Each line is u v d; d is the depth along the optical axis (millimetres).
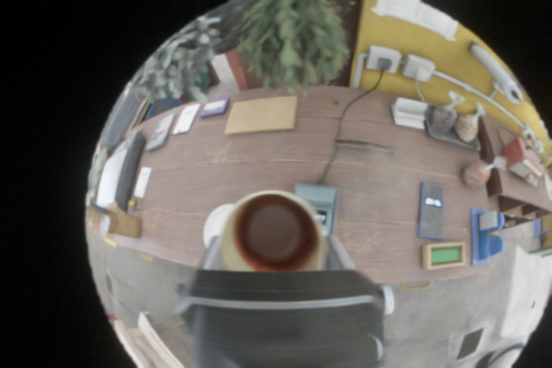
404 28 302
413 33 312
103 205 396
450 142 568
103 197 404
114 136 518
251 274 106
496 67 180
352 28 379
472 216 516
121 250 1360
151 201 522
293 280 107
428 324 1318
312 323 87
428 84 525
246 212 223
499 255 1410
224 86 1693
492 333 1257
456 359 1227
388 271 497
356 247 507
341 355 73
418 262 501
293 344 76
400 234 514
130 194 527
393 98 593
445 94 546
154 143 532
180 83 217
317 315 92
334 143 555
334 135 559
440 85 508
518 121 441
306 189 465
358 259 502
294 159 545
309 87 595
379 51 403
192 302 82
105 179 419
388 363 1260
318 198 461
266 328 81
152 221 510
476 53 229
